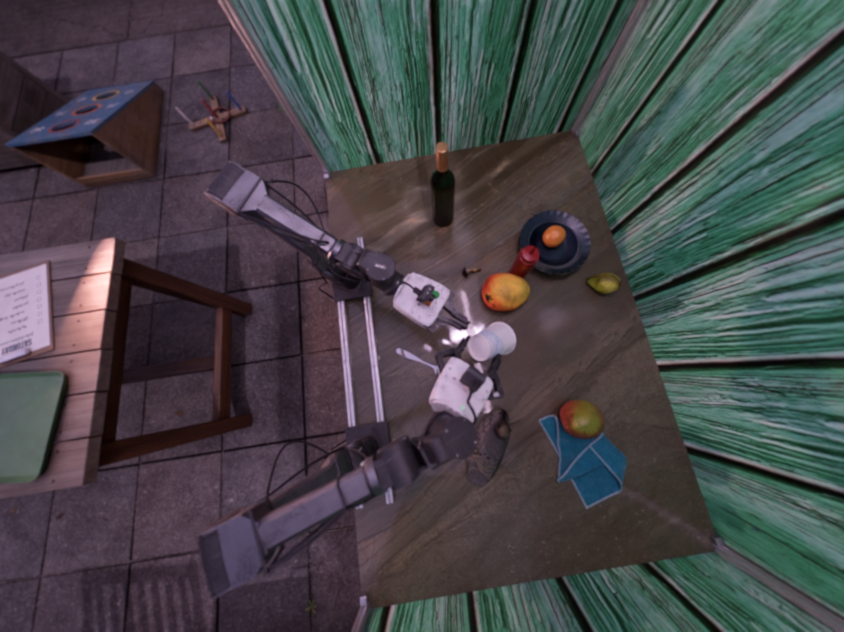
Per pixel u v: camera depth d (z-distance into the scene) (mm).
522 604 654
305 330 1633
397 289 624
